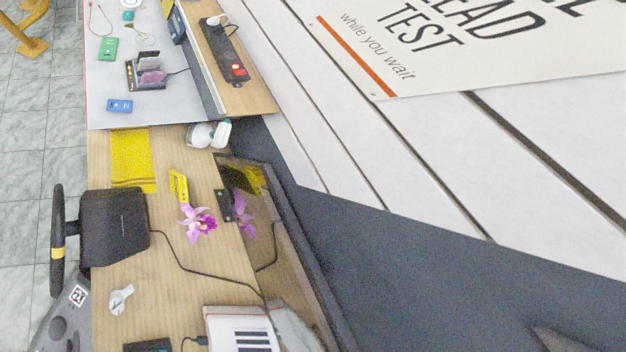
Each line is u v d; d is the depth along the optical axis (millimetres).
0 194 1240
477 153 230
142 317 521
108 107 665
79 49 1853
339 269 401
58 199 542
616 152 165
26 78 1693
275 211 365
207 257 581
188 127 764
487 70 214
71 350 433
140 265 575
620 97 162
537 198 199
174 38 805
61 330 837
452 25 233
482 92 222
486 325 237
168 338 498
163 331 508
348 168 364
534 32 188
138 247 550
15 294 1005
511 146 209
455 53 233
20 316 965
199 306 530
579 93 176
